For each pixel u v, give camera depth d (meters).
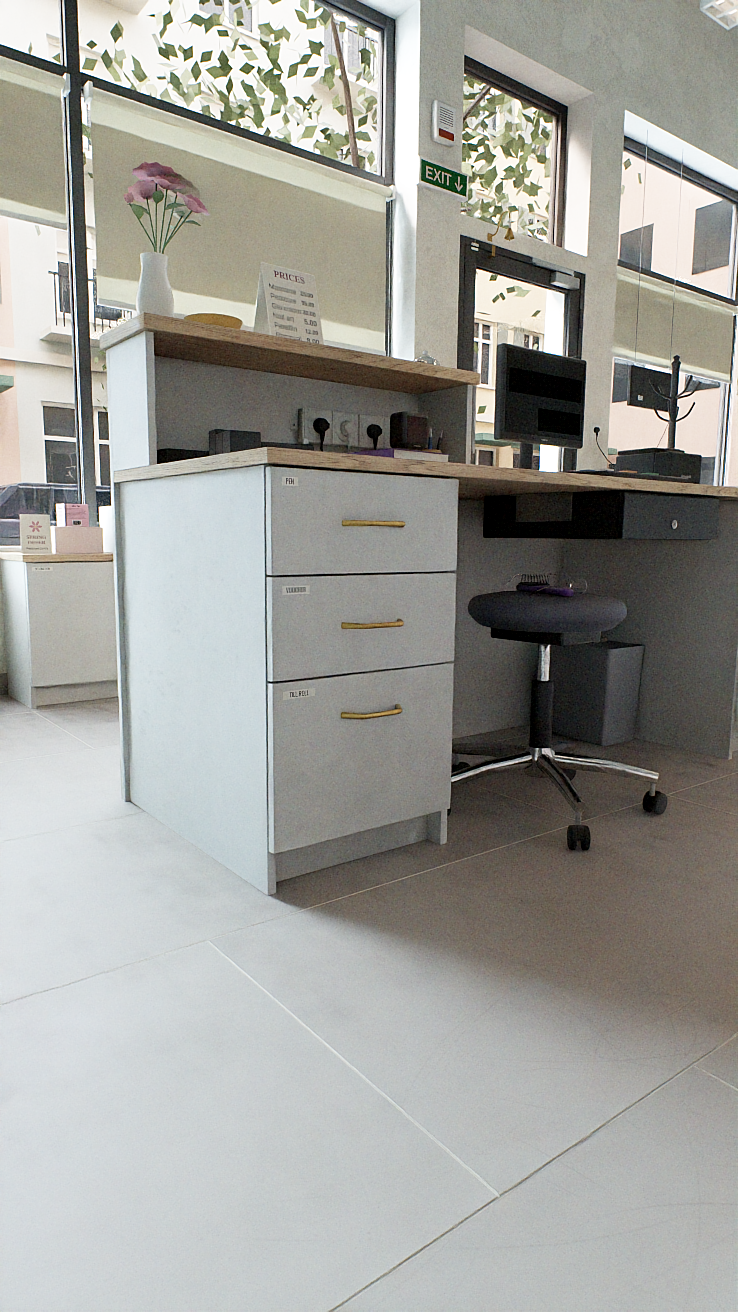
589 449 5.117
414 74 4.012
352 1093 0.920
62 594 2.922
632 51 4.901
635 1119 0.883
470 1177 0.800
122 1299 0.668
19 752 2.340
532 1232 0.737
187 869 1.533
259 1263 0.703
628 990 1.136
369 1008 1.087
